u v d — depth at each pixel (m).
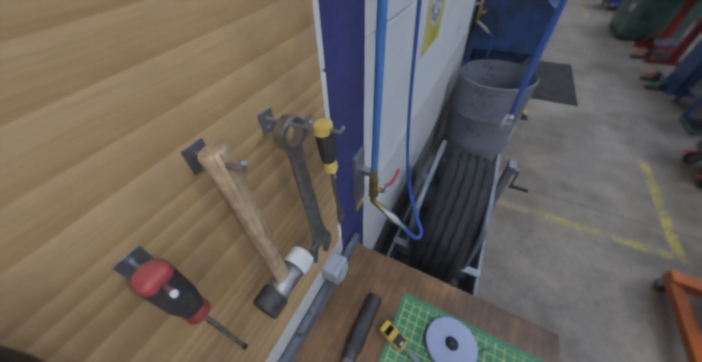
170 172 0.269
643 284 1.730
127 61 0.209
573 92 3.521
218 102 0.294
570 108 3.256
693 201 2.179
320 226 0.524
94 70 0.193
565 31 5.223
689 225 2.022
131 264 0.257
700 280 1.577
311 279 0.732
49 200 0.193
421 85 1.335
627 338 1.522
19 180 0.177
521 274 1.817
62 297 0.219
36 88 0.171
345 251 0.961
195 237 0.324
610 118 3.065
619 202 2.208
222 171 0.263
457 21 1.729
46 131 0.181
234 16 0.279
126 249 0.254
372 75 0.717
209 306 0.302
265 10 0.313
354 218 0.987
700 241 1.925
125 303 0.270
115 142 0.219
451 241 1.255
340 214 0.600
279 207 0.473
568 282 1.763
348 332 0.833
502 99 1.990
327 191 0.642
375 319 0.856
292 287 0.451
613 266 1.825
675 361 1.436
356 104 0.677
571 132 2.914
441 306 0.875
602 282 1.752
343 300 0.904
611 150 2.672
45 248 0.200
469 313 0.855
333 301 0.903
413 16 0.876
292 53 0.378
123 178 0.232
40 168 0.184
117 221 0.239
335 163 0.491
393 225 2.025
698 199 2.190
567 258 1.883
